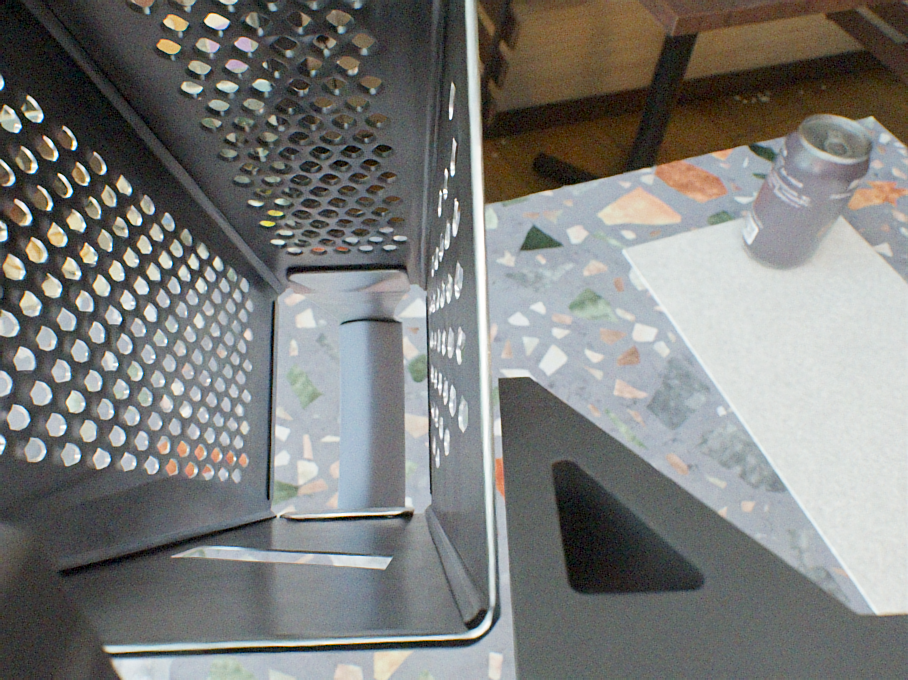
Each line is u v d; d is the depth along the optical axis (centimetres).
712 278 61.9
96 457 49.3
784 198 57.1
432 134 16.5
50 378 12.7
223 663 41.9
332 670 42.0
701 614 6.0
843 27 162.2
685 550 6.5
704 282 61.6
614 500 7.3
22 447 12.0
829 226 58.3
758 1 103.1
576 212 66.4
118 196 15.2
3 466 11.4
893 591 46.2
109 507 14.3
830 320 59.7
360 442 28.7
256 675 41.6
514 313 58.8
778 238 59.5
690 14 99.9
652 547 6.9
